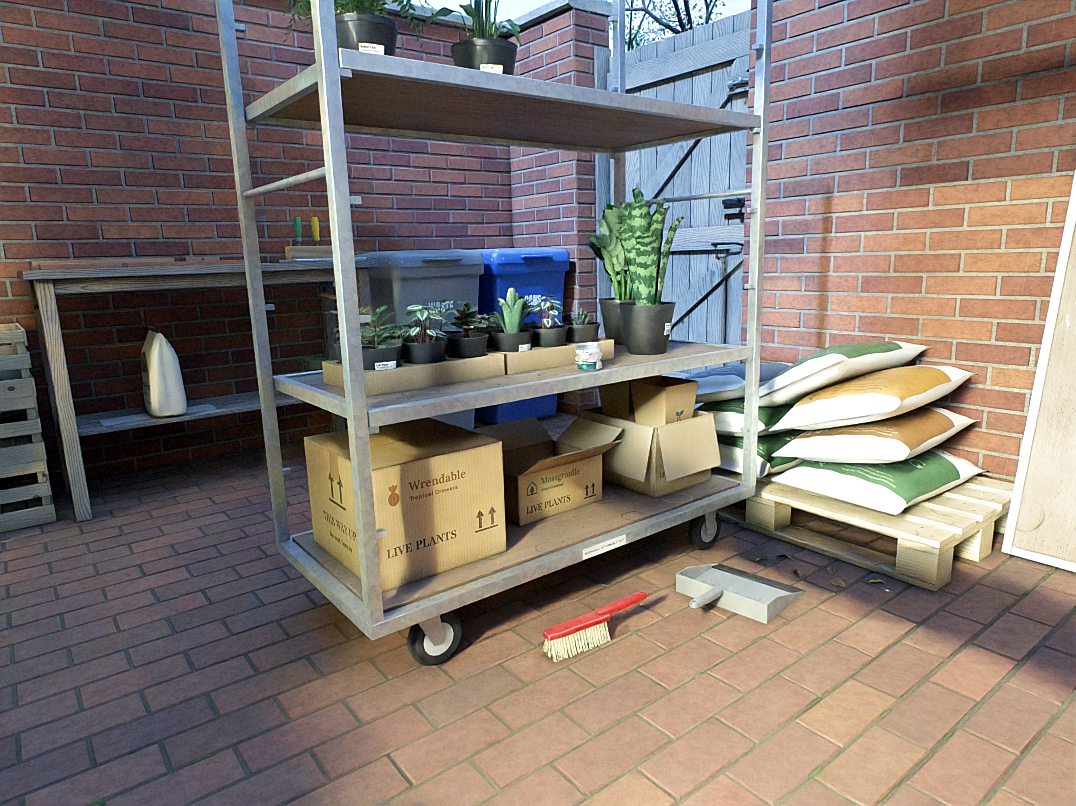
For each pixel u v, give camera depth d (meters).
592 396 3.743
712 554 1.987
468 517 1.524
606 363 1.742
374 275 3.078
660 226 1.790
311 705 1.365
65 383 2.310
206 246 2.982
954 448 2.252
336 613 1.720
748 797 1.102
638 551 2.027
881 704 1.316
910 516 1.883
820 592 1.750
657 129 1.867
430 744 1.244
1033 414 1.894
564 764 1.186
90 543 2.206
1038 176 1.969
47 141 2.601
